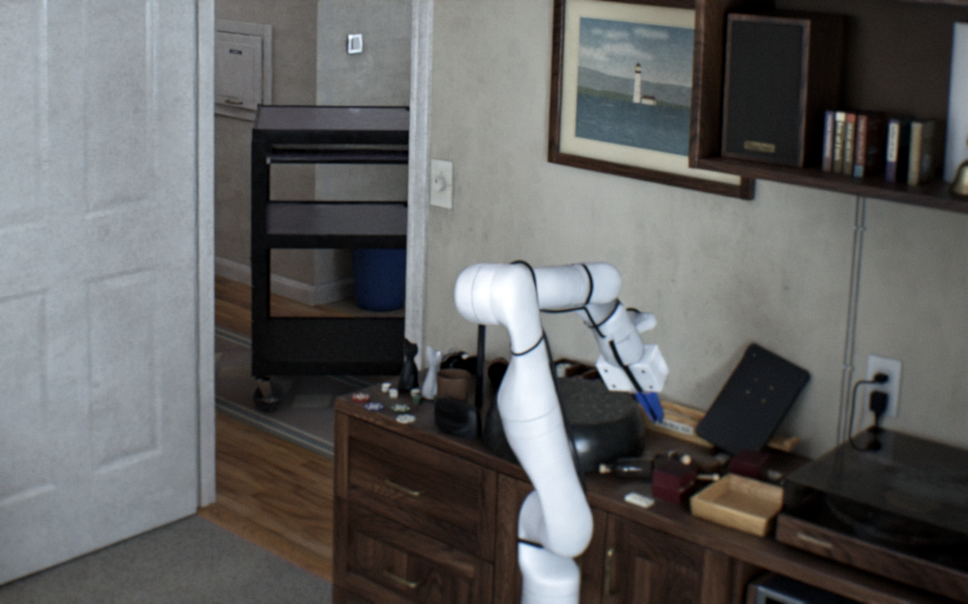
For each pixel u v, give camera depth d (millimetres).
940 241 2544
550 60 3170
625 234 3058
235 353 5803
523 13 3215
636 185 3028
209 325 4279
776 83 2529
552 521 2165
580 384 2924
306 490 4468
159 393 4108
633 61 2999
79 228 3842
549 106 3158
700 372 2942
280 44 6551
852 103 2646
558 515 2165
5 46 3617
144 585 3802
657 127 2968
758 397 2764
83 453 3918
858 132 2439
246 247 6840
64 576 3835
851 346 2684
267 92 6620
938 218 2544
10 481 3745
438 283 3466
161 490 4143
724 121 2614
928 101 2536
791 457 2749
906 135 2412
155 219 4036
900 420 2621
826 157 2487
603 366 2466
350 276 6671
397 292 6449
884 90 2597
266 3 6600
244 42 6684
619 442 2705
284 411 5157
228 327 6160
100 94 3854
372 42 6621
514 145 3263
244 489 4465
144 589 3779
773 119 2539
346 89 6531
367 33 6591
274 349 5266
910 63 2556
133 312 4008
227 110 6841
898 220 2602
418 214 3475
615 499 2558
